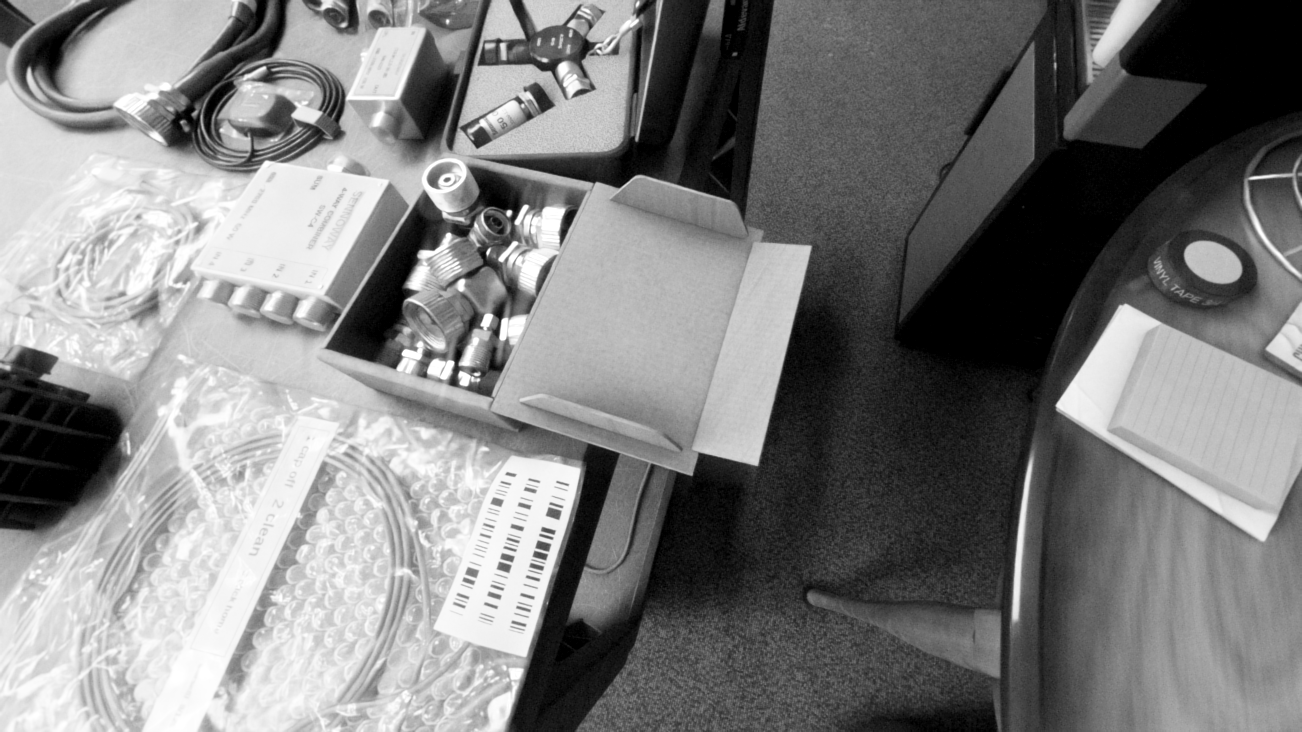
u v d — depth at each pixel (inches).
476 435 11.13
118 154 15.24
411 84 13.98
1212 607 11.81
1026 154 28.07
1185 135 22.87
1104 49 23.64
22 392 10.25
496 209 11.76
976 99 58.70
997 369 45.66
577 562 11.52
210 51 15.72
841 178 55.20
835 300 49.32
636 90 13.48
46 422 10.91
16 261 13.80
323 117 14.63
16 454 10.26
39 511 10.98
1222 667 11.35
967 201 35.45
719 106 16.12
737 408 9.45
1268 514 12.33
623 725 36.58
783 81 61.56
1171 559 12.25
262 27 16.59
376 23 16.75
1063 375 14.39
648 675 37.72
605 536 34.82
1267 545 12.26
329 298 11.68
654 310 10.44
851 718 36.01
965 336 42.52
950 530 40.55
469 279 10.91
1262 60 19.55
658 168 13.88
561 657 22.91
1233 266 14.42
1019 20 63.56
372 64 14.04
